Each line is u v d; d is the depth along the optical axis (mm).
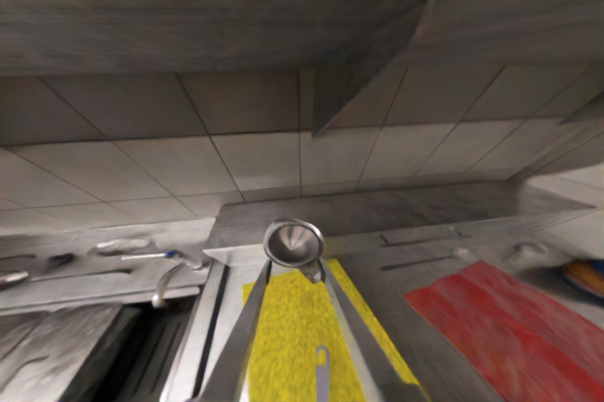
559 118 381
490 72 279
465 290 374
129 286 415
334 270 431
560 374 263
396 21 90
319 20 89
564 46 165
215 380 57
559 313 334
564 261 436
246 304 95
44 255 509
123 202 442
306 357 289
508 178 576
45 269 465
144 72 223
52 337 324
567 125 402
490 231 473
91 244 543
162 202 462
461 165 484
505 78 290
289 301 369
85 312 361
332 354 291
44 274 452
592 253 438
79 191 391
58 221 477
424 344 301
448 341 304
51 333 330
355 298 370
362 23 94
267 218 404
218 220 404
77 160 324
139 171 364
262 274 128
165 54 142
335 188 504
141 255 341
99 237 538
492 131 389
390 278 411
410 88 285
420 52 168
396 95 293
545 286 383
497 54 191
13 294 406
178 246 524
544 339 286
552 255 453
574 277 368
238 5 72
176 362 292
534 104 341
